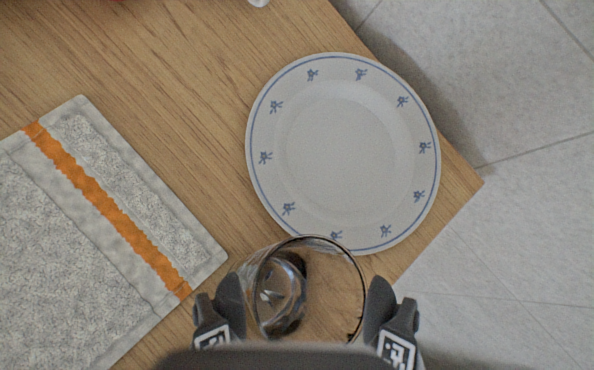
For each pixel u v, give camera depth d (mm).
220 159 430
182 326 396
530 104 429
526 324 688
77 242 383
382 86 472
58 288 374
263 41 464
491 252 626
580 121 407
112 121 411
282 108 439
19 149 385
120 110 415
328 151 455
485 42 419
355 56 468
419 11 447
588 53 366
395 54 506
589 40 360
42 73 404
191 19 448
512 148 478
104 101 413
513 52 406
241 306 257
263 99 433
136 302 386
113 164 401
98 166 397
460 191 493
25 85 399
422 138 473
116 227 392
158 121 422
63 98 404
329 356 93
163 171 415
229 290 262
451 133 525
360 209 453
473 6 405
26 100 397
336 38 487
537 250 558
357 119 470
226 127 438
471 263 681
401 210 452
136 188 402
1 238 370
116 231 391
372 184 461
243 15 464
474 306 764
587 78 379
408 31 472
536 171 476
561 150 439
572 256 525
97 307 378
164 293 392
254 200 432
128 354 382
